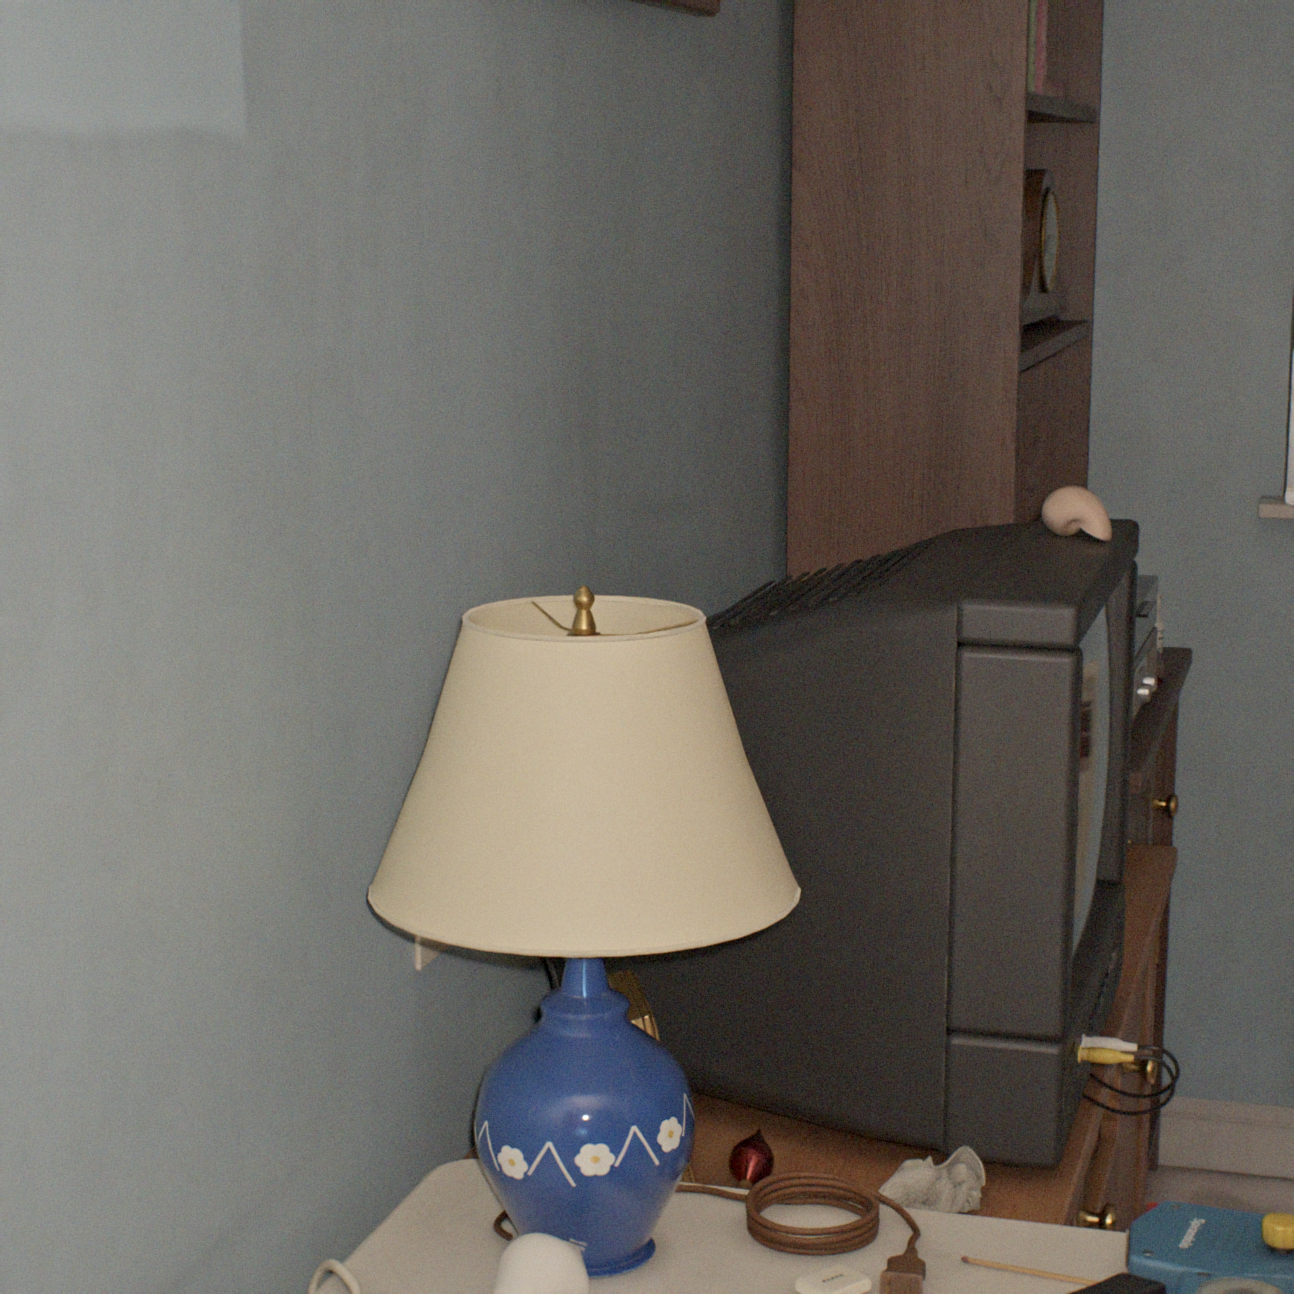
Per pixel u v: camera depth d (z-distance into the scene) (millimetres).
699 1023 1964
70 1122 1348
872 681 1836
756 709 1891
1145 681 3060
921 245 2778
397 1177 1829
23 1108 1298
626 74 2230
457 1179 1768
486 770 1508
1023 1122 1853
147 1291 1447
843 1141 1945
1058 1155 1854
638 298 2305
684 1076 1627
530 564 2047
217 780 1502
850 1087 1899
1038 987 1831
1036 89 3059
